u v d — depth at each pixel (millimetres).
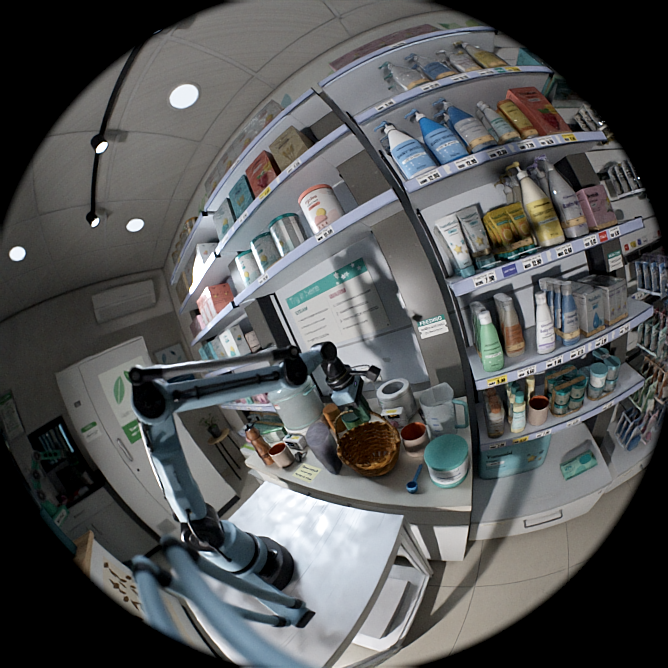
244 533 226
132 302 1451
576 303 260
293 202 700
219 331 1394
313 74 449
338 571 187
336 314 874
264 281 688
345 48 289
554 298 312
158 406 186
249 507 423
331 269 822
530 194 236
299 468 610
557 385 338
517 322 391
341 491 446
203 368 229
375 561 192
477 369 478
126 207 797
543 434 330
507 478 474
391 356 814
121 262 1270
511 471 465
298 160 467
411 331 738
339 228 493
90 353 1019
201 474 1235
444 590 247
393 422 611
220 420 2132
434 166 335
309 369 378
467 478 305
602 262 188
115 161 400
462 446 323
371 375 392
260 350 1090
